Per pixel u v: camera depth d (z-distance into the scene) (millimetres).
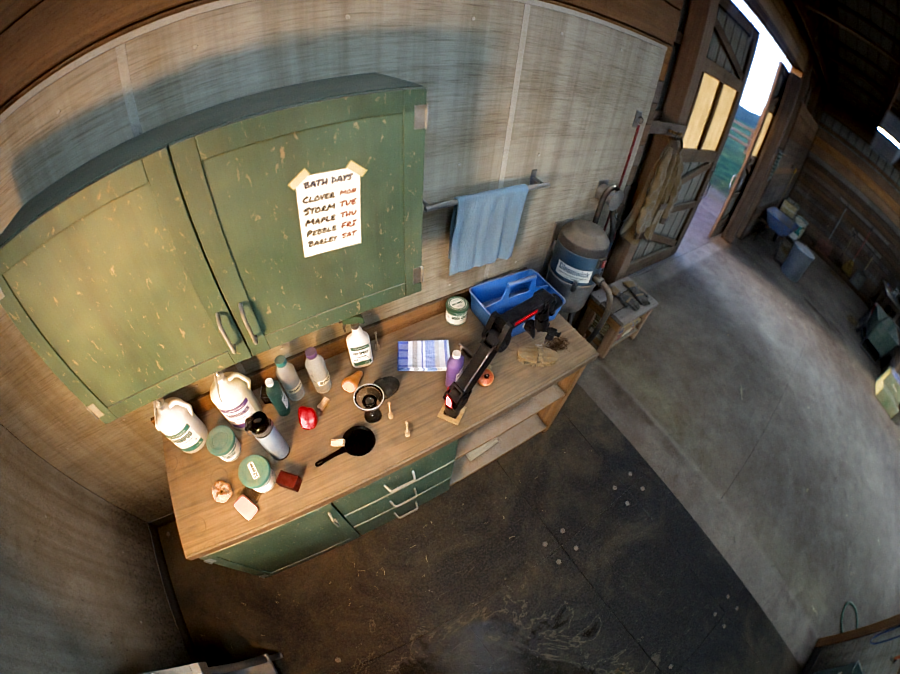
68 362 532
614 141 1564
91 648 490
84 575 739
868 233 4024
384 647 1442
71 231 397
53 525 701
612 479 2172
